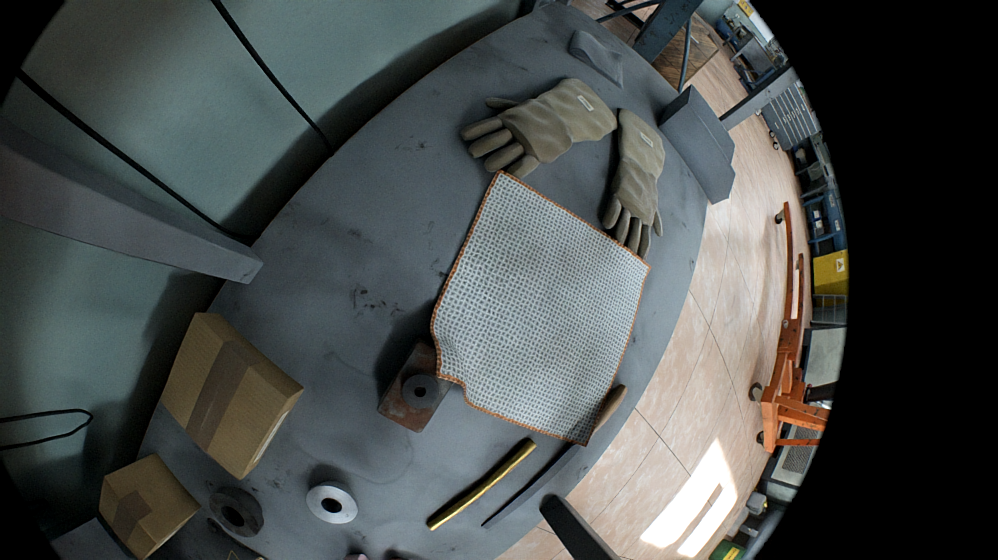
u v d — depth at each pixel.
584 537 0.214
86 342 0.242
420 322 0.367
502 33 0.430
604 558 0.157
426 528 0.332
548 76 0.415
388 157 0.392
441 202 0.384
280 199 0.565
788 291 0.416
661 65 0.625
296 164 0.525
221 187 0.390
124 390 0.383
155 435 0.343
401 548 0.326
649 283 0.371
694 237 0.380
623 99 0.415
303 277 0.374
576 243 0.375
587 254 0.373
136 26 0.087
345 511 0.311
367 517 0.335
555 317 0.364
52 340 0.162
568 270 0.371
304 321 0.368
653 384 0.541
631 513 0.490
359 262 0.376
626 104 0.413
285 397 0.300
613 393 0.340
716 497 0.446
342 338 0.365
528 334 0.362
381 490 0.341
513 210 0.380
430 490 0.341
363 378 0.360
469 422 0.352
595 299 0.366
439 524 0.318
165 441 0.343
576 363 0.356
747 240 0.588
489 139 0.366
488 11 0.538
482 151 0.372
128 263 0.286
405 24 0.409
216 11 0.154
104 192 0.106
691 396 0.531
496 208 0.380
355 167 0.391
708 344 0.547
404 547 0.327
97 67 0.081
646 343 0.360
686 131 0.341
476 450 0.348
